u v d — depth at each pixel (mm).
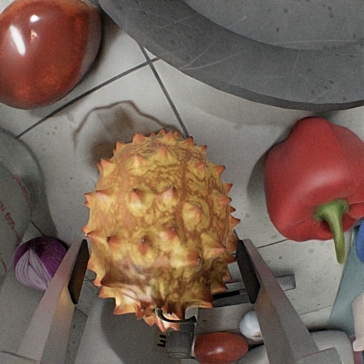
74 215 268
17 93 141
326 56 134
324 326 410
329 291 329
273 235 263
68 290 96
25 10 107
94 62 176
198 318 383
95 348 264
